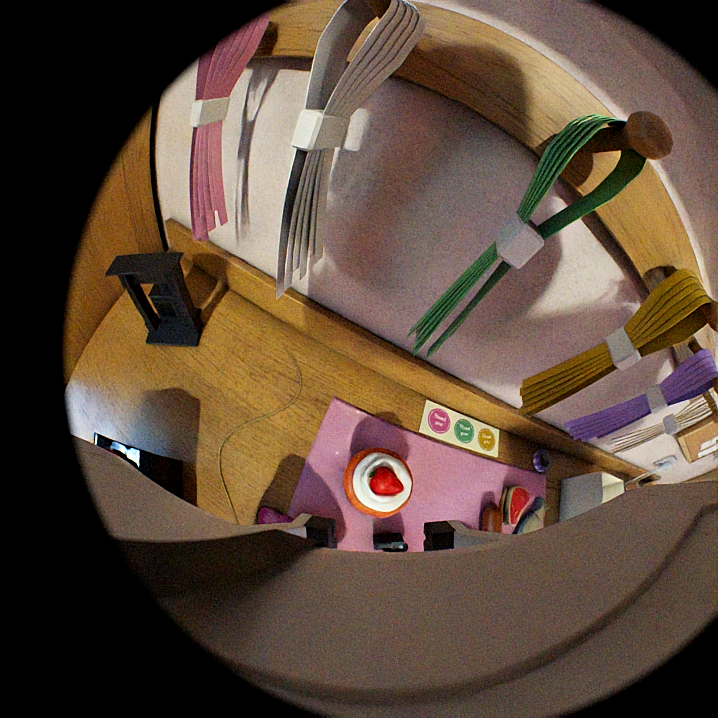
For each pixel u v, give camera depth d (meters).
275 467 0.183
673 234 0.094
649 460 0.509
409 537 0.218
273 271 0.220
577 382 0.170
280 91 0.065
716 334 0.144
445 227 0.161
